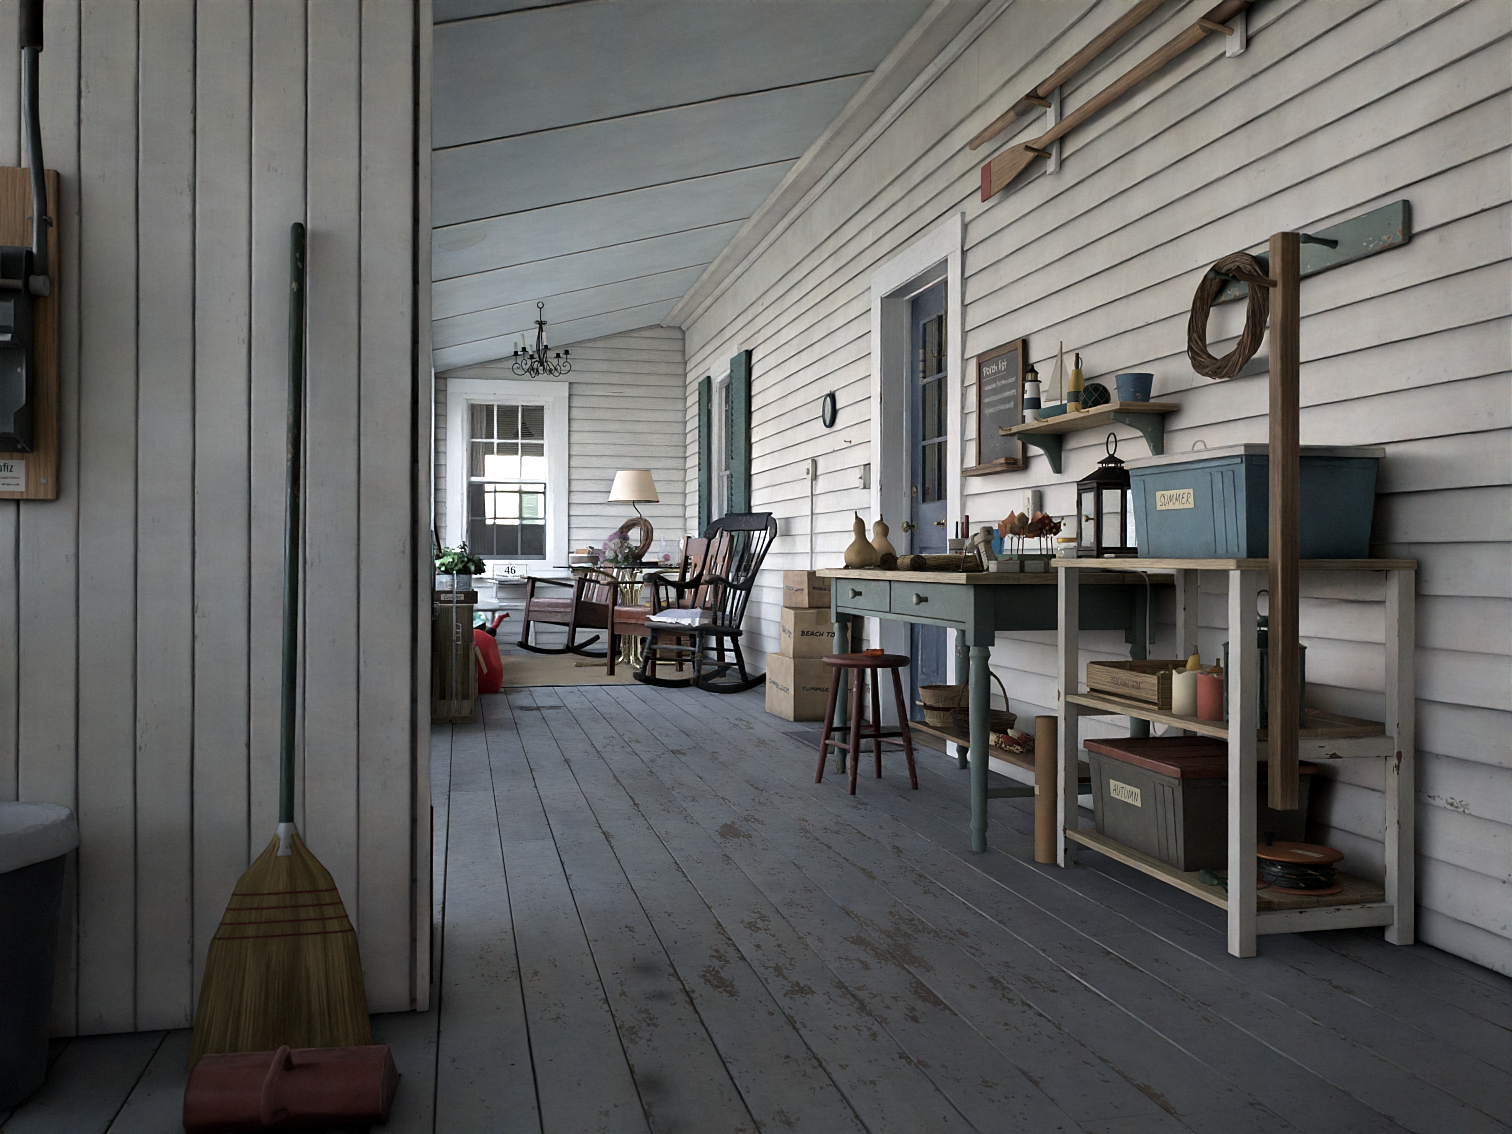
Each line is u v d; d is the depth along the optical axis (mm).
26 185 2096
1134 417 3644
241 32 2193
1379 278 2821
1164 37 3694
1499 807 2489
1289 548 2555
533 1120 1826
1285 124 3149
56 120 2125
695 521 11037
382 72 2247
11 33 2110
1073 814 3333
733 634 7627
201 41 2178
